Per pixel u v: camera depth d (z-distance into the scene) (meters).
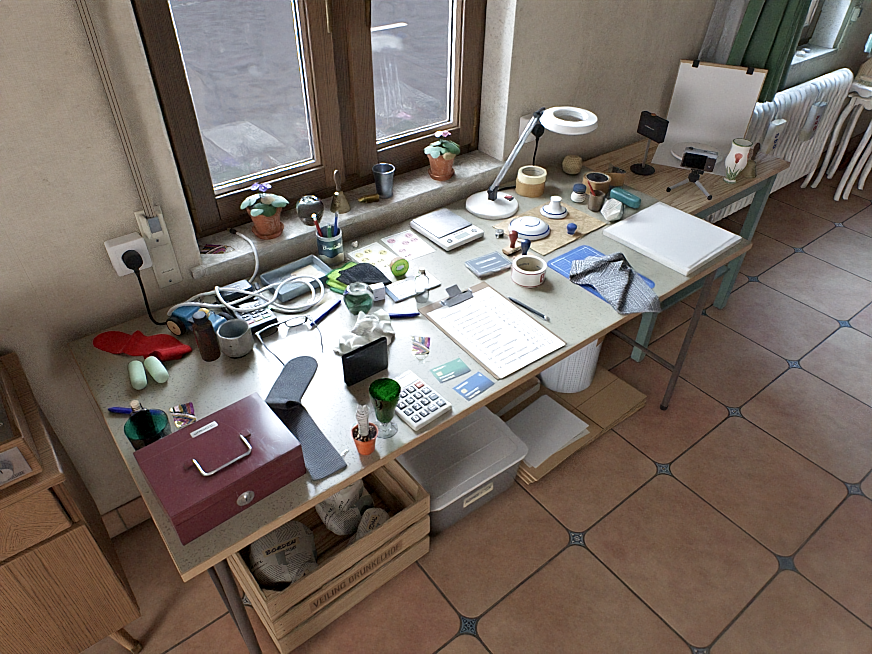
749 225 2.615
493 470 1.924
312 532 1.898
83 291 1.484
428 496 1.714
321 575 1.564
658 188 2.256
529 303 1.656
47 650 1.403
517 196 2.129
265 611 1.562
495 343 1.520
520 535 1.960
